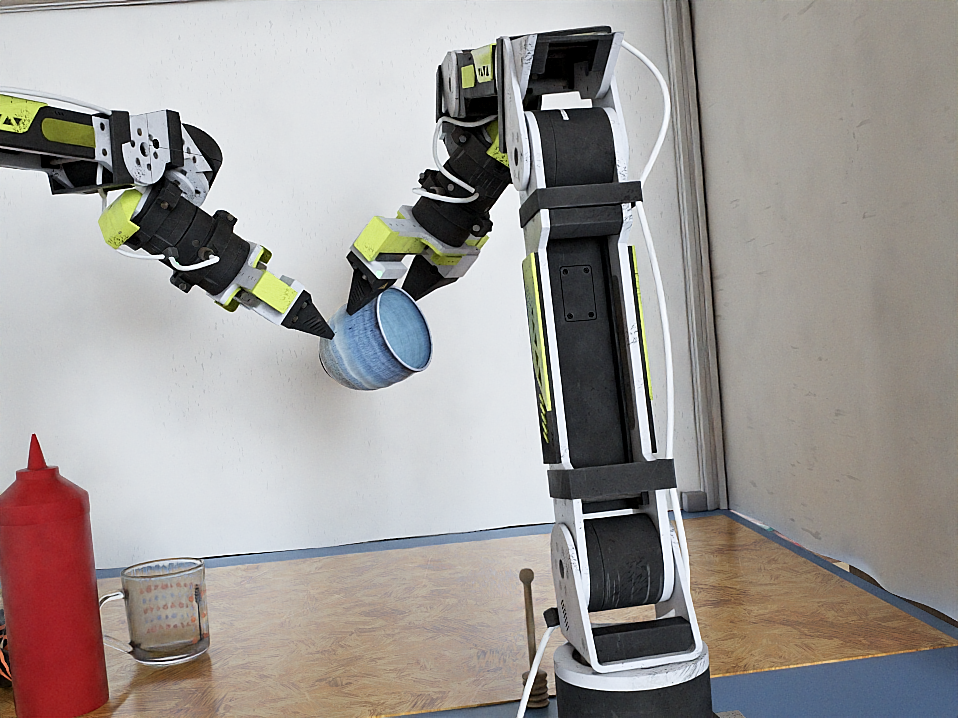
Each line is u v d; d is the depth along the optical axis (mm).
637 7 1601
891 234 1041
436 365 1584
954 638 938
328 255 1561
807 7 1191
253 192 1547
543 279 686
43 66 1510
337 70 1558
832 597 1090
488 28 1580
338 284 1565
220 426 1559
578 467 708
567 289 720
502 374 1601
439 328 1582
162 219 897
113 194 1529
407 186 1573
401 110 1568
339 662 1015
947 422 975
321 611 1204
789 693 845
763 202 1372
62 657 910
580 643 648
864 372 1131
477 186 949
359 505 1579
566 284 720
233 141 1543
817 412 1258
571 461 708
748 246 1445
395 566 1397
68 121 786
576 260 723
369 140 1567
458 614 1147
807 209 1238
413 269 1055
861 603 1060
